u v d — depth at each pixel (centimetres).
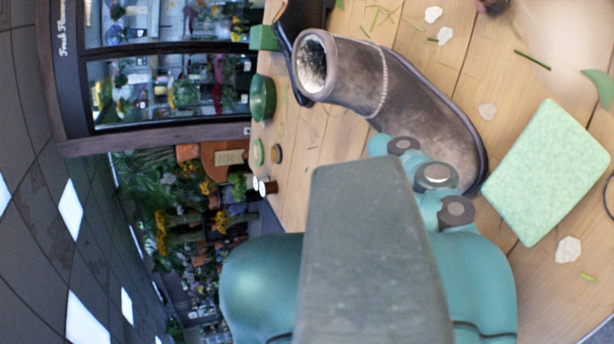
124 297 360.5
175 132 233.4
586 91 13.1
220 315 842.0
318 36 26.2
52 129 162.5
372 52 27.5
